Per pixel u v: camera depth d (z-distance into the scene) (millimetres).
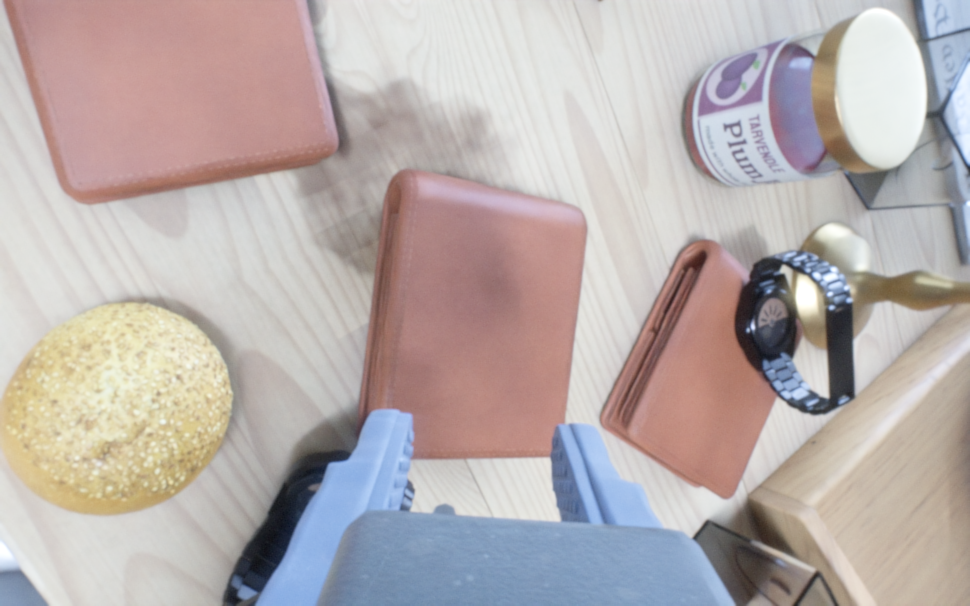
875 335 465
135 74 206
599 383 344
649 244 356
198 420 221
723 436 347
